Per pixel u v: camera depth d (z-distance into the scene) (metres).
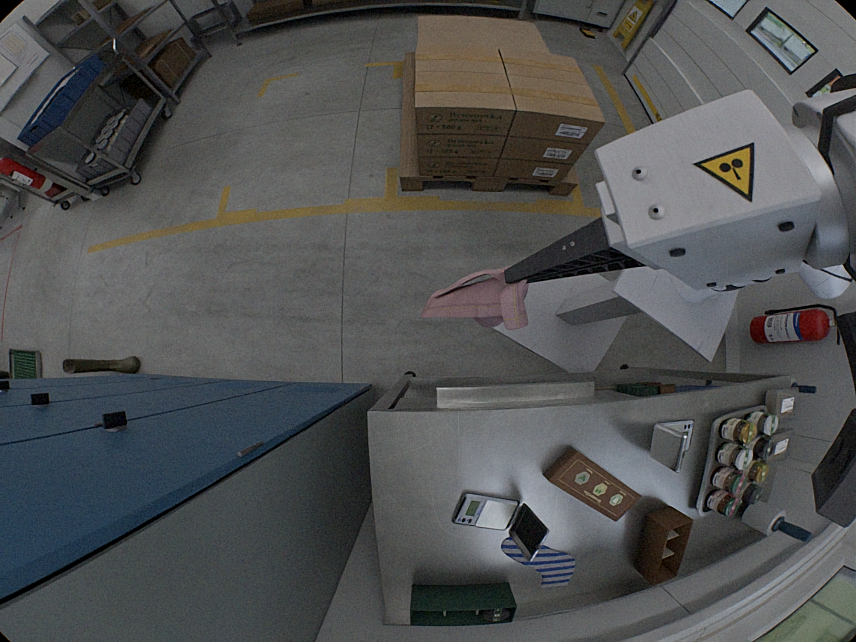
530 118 0.861
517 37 1.048
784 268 0.100
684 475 0.481
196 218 1.430
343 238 1.411
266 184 1.443
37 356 1.323
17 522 0.059
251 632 0.202
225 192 1.443
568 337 1.355
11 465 0.116
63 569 0.135
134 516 0.147
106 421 0.318
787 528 0.307
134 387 0.769
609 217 0.101
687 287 0.581
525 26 1.063
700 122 0.064
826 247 0.056
